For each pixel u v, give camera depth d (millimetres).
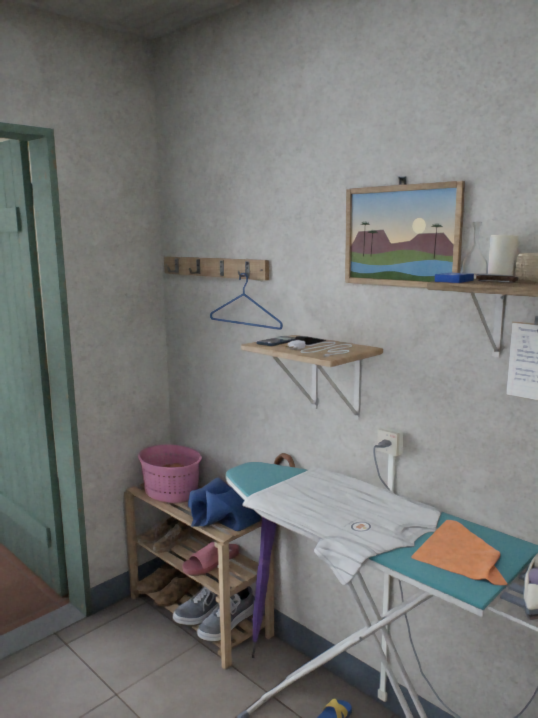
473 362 1683
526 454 1616
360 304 1930
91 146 2344
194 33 2285
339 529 1658
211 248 2411
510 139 1517
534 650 1688
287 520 1719
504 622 1741
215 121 2279
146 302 2632
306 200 2022
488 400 1669
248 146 2175
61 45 2204
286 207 2091
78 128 2296
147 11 2193
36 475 2747
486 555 1497
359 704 2139
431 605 1916
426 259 1727
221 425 2545
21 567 3037
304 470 2089
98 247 2427
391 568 1487
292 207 2071
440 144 1652
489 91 1535
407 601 1766
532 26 1440
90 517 2581
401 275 1795
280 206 2110
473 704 1861
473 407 1705
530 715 1728
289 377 2023
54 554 2742
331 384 1883
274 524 2314
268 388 2301
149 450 2710
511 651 1740
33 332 2525
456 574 1443
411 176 1730
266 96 2076
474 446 1721
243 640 2402
